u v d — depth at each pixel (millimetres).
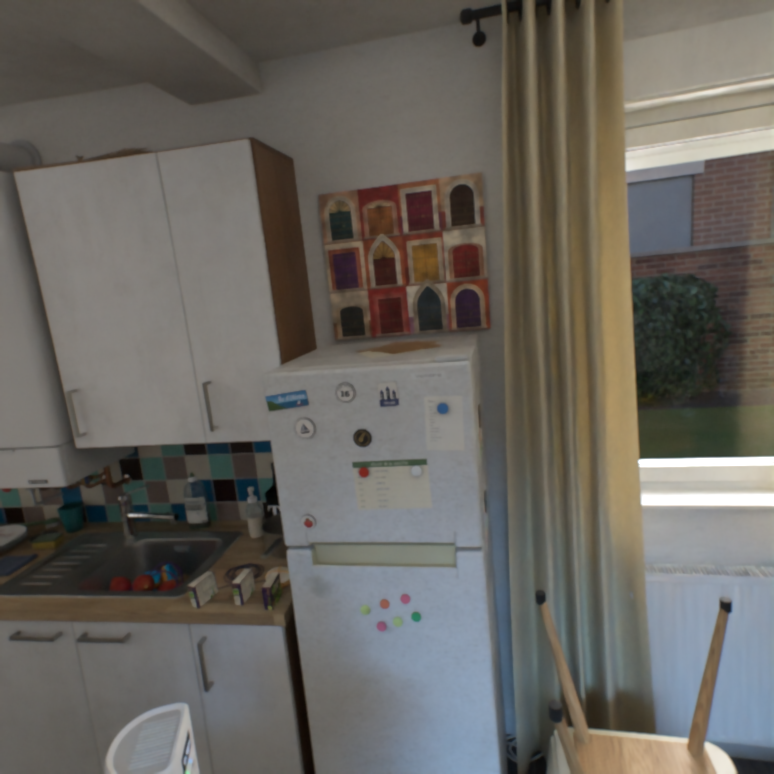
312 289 2024
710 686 1430
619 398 1747
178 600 1733
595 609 1897
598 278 1600
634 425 1666
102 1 1265
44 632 1815
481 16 1576
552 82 1557
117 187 1718
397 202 1882
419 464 1424
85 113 2056
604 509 1731
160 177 1686
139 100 2006
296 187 1953
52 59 1755
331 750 1664
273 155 1768
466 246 1867
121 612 1714
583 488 1867
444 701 1554
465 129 1811
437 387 1372
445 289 1910
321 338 2056
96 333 1839
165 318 1778
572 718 1510
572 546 1778
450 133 1823
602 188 1675
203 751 1787
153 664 1756
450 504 1430
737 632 1880
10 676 1881
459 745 1573
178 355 1797
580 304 1727
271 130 1935
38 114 2092
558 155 1555
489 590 1605
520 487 1889
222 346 1760
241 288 1706
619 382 1733
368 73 1835
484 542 1508
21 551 2215
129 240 1747
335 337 2024
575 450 1735
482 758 1566
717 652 1422
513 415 1790
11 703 1905
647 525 1961
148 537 2208
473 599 1472
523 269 1760
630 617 1888
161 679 1762
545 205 1722
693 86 1658
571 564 1806
